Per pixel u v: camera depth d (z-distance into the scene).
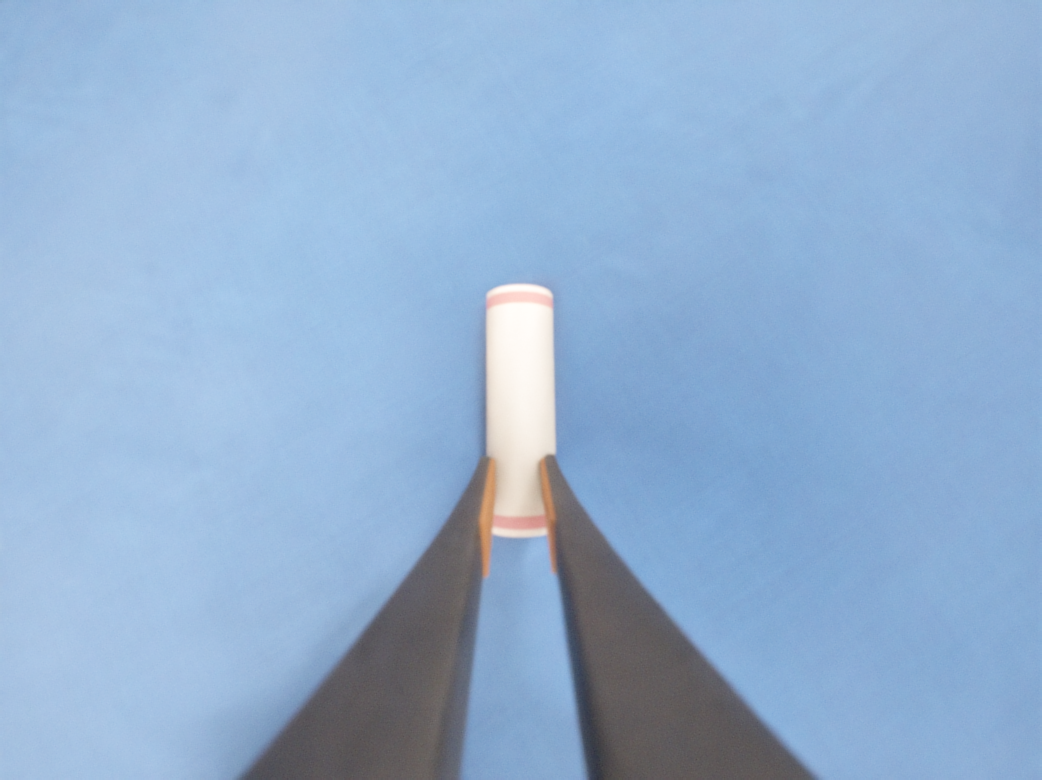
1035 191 0.154
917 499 0.141
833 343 0.149
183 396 0.156
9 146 0.173
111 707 0.142
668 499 0.144
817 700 0.134
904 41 0.164
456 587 0.069
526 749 0.135
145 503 0.151
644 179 0.160
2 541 0.151
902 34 0.164
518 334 0.129
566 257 0.157
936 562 0.138
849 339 0.149
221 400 0.155
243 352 0.157
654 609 0.062
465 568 0.074
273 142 0.169
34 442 0.155
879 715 0.132
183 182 0.168
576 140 0.163
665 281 0.154
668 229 0.157
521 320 0.130
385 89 0.170
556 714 0.136
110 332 0.160
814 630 0.136
